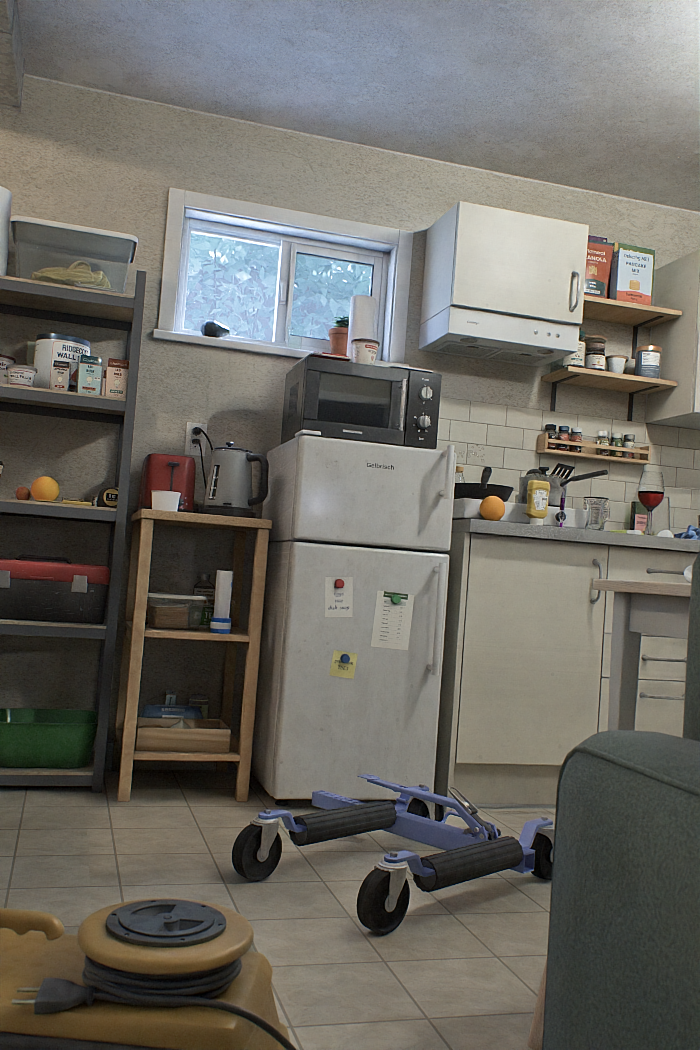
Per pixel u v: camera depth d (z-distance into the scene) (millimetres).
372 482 2954
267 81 3188
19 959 906
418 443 3126
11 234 3244
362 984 1716
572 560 3154
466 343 3480
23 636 3222
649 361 3707
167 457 3056
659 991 666
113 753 3246
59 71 3234
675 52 2854
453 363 3681
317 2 2731
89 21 2920
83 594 3004
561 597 3139
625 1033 698
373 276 3687
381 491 2961
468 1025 1591
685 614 1686
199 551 3392
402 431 3112
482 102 3221
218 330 3419
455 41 2873
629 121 3281
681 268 3756
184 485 3064
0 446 3217
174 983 827
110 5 2827
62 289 2955
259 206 3471
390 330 3613
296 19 2821
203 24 2885
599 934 741
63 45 3068
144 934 854
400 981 1741
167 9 2823
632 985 696
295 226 3516
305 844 2325
